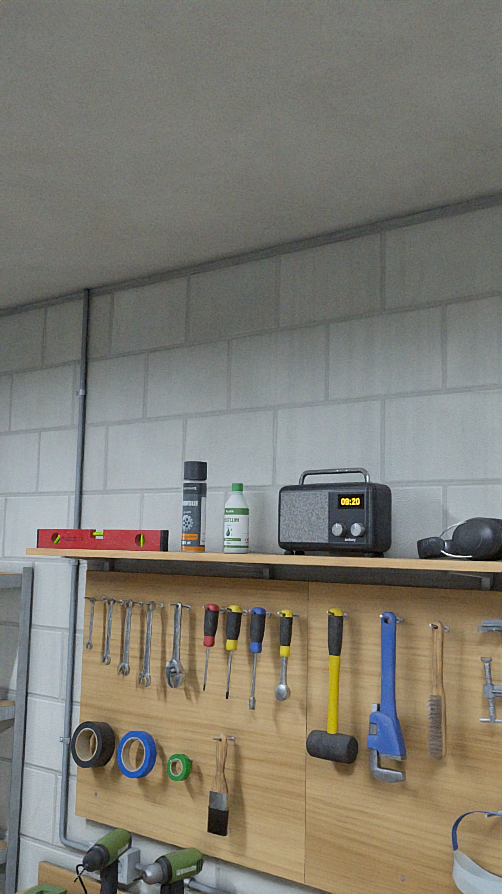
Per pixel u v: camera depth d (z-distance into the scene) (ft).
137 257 7.511
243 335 7.277
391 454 6.317
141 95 4.793
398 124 5.060
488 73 4.507
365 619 6.158
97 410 8.268
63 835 7.885
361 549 5.786
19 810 8.338
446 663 5.762
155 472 7.726
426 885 5.691
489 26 4.106
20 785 8.314
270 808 6.476
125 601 7.330
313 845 6.225
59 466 8.515
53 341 8.768
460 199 6.127
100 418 8.232
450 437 6.052
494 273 5.983
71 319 8.635
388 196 6.097
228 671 6.596
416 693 5.868
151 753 7.014
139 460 7.861
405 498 6.212
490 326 5.960
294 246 7.050
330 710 6.040
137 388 7.973
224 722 6.814
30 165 5.718
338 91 4.708
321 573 6.572
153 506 7.697
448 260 6.204
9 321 9.242
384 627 5.878
